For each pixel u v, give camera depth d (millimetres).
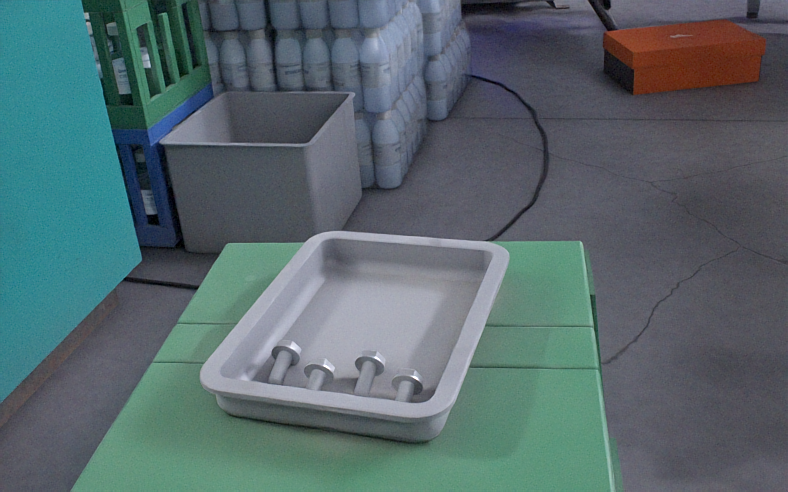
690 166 1767
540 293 526
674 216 1575
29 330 1131
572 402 432
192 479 403
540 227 1576
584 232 1546
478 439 413
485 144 1958
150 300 1445
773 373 1149
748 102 2076
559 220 1595
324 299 531
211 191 1513
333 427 420
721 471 997
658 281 1379
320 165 1487
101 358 1302
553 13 3005
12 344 1099
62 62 1176
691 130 1942
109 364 1286
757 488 969
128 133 1504
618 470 399
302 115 1701
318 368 447
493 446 408
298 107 1695
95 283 1274
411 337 487
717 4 2953
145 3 1467
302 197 1476
